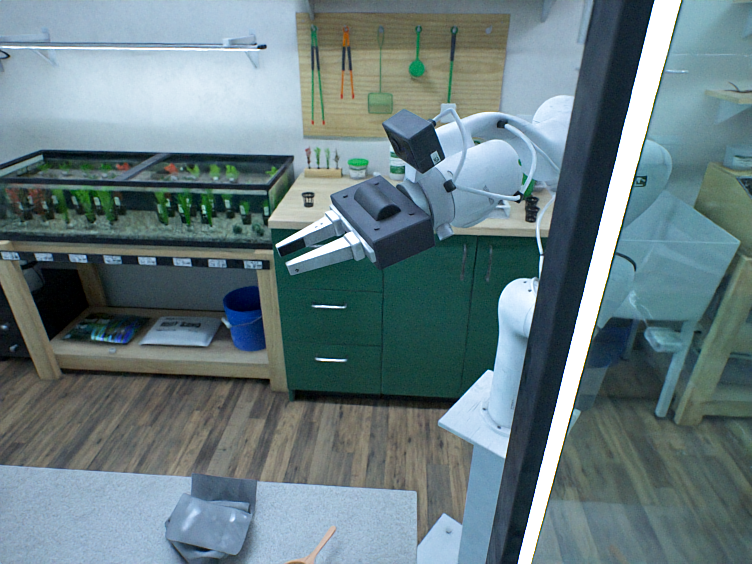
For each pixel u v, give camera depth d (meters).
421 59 2.029
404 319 1.953
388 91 2.098
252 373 2.297
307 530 0.711
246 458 1.947
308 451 1.980
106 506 0.744
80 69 2.158
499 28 1.956
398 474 1.884
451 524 1.687
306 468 1.906
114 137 2.294
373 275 1.867
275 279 1.998
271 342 2.154
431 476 1.877
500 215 1.811
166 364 2.307
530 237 1.749
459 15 1.944
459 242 1.777
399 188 0.581
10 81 2.204
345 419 2.137
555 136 0.693
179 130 2.257
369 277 1.872
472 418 1.018
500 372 0.943
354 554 0.680
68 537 0.700
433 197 0.554
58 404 2.208
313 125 2.189
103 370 2.419
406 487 1.832
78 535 0.702
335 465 1.920
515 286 0.886
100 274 2.665
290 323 2.000
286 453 1.970
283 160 2.234
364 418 2.143
